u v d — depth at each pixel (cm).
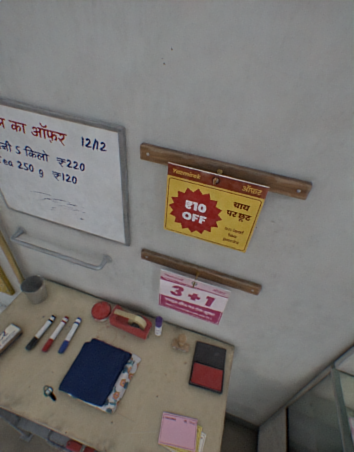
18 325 93.2
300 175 50.4
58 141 61.8
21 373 82.3
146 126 54.0
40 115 58.9
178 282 73.8
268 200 55.8
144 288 91.1
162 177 60.5
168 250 75.2
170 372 86.4
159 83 48.0
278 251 63.3
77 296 104.0
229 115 47.7
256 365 99.9
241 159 52.1
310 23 37.1
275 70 41.5
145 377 84.6
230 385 117.9
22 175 72.9
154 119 52.5
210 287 70.9
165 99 49.4
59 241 89.6
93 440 72.1
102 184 65.8
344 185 49.0
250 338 89.9
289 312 75.6
